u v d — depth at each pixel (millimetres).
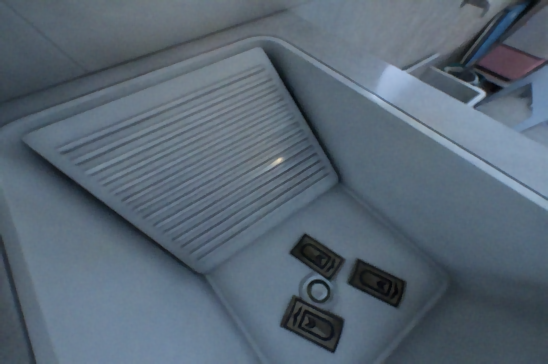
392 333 291
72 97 210
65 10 179
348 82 228
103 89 218
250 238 329
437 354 240
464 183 197
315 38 268
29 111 200
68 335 125
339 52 254
